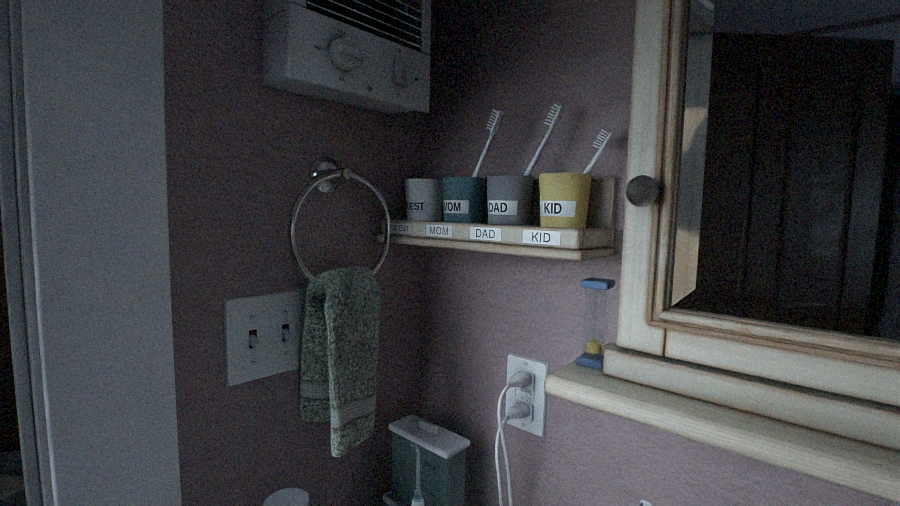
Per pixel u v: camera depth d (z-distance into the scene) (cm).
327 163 63.7
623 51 54.7
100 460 45.0
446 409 78.6
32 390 44.2
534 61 63.1
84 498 44.1
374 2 64.2
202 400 54.1
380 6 65.1
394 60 61.3
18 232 43.1
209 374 54.5
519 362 67.1
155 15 45.4
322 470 68.2
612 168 56.6
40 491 45.8
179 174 50.3
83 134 41.9
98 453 44.8
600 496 60.1
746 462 48.3
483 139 69.9
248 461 59.2
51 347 41.4
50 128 40.0
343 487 71.5
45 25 39.1
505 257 68.4
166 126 48.9
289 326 61.6
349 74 56.4
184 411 52.7
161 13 45.8
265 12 54.8
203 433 54.5
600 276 58.4
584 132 58.8
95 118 42.5
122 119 44.2
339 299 57.7
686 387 40.5
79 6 40.8
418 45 65.4
